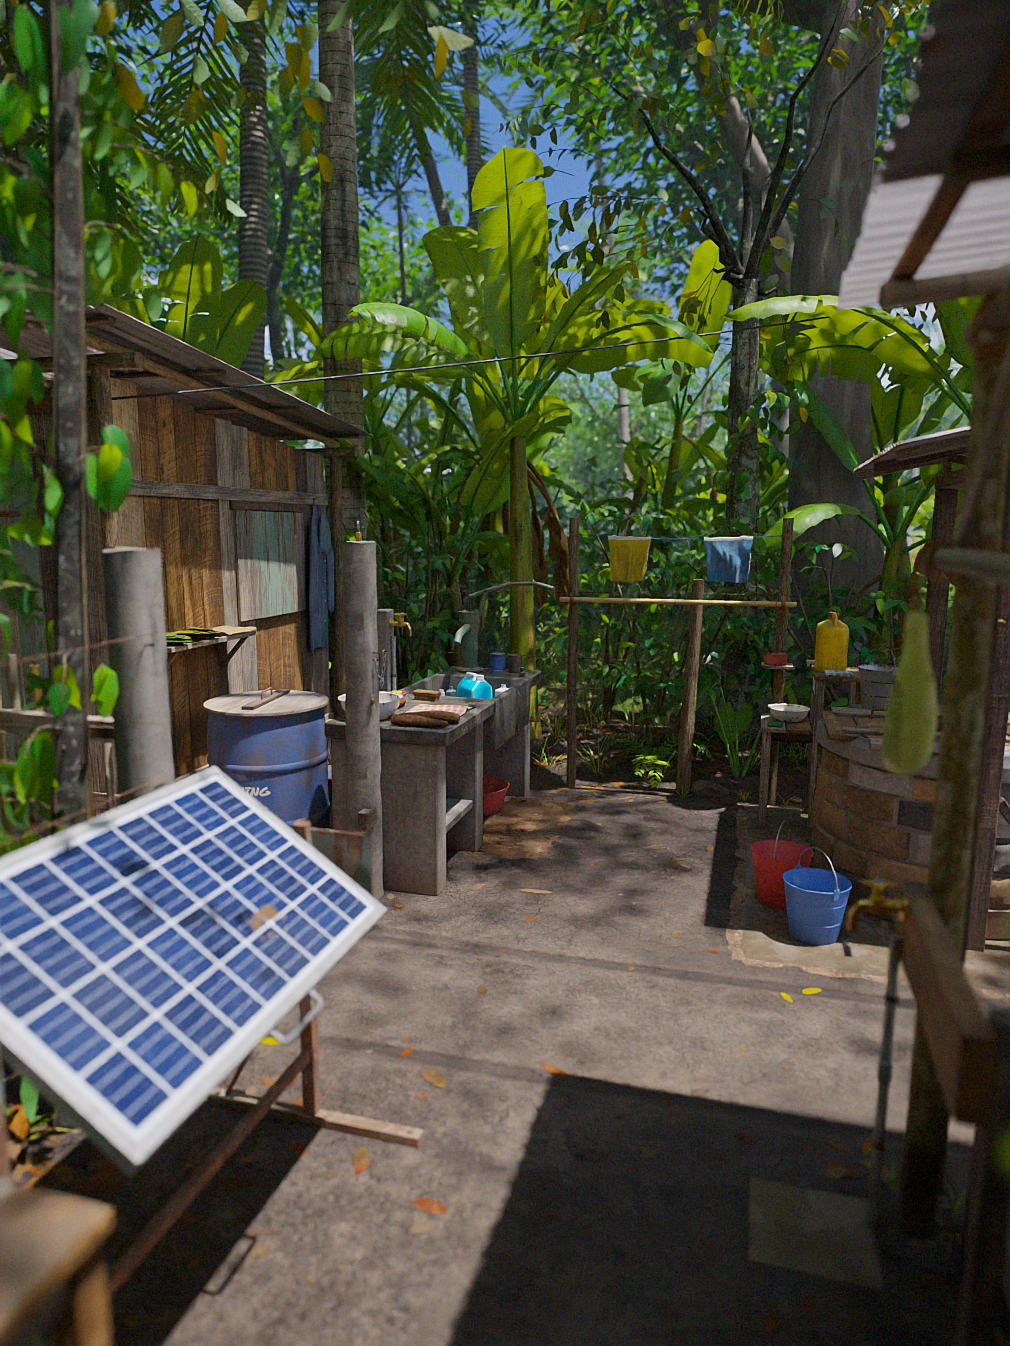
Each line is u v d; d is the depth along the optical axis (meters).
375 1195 2.232
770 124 14.857
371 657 3.805
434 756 3.933
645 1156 2.372
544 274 5.629
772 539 5.828
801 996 3.192
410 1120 2.514
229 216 9.181
